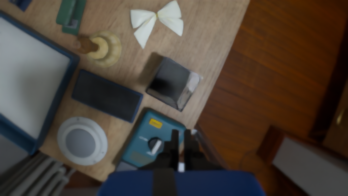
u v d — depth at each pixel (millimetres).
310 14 1281
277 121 1245
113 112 426
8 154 794
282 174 1243
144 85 442
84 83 422
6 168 748
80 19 427
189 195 95
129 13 442
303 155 872
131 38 442
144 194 97
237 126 1222
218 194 94
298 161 882
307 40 1274
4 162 748
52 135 423
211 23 455
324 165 723
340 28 1303
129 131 437
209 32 455
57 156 422
